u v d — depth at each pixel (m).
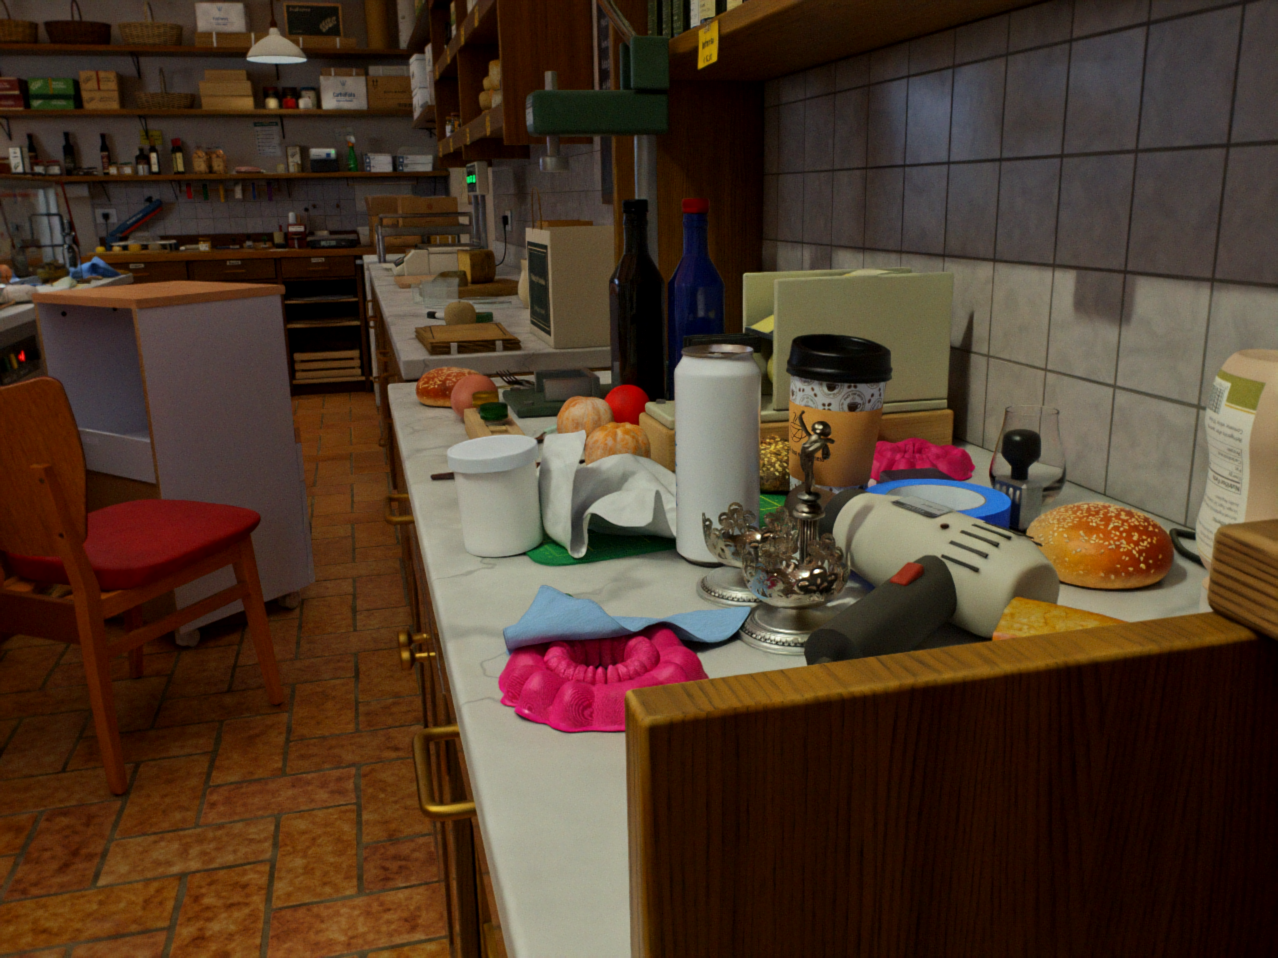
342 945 1.766
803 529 0.737
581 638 0.639
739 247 1.779
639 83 1.387
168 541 2.324
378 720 2.528
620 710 0.584
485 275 3.277
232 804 2.187
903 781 0.361
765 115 1.731
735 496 0.817
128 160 6.789
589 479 0.898
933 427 1.185
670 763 0.336
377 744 2.417
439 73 4.532
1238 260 0.833
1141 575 0.761
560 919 0.432
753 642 0.686
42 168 6.480
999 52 1.109
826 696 0.346
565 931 0.425
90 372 3.071
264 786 2.253
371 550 3.759
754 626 0.695
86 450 2.950
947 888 0.377
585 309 2.048
